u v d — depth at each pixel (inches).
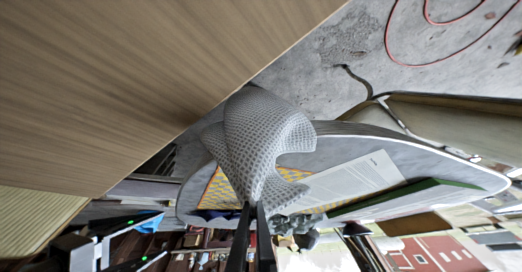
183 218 20.64
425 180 14.21
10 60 4.42
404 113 18.55
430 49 28.43
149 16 3.84
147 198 40.97
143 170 34.33
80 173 9.71
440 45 27.98
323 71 30.50
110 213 97.45
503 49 29.34
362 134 8.32
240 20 4.03
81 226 119.88
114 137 7.27
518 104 10.14
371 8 23.00
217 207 17.38
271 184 5.92
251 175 4.48
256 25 4.14
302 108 37.88
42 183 10.43
